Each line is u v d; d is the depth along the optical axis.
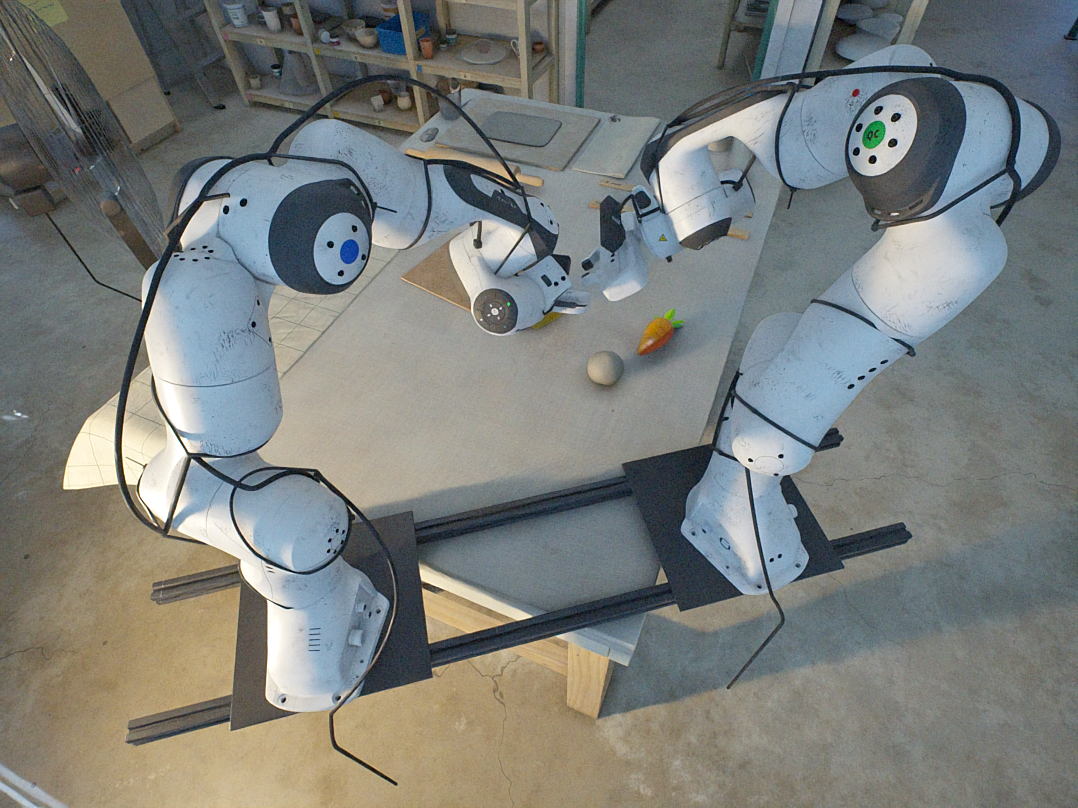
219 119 3.849
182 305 0.518
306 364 1.354
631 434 1.213
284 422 1.249
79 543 1.964
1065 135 3.529
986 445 2.146
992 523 1.952
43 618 1.808
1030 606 1.779
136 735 0.855
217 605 1.824
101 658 1.731
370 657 0.906
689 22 4.761
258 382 0.587
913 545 1.908
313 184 0.543
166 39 4.046
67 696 1.668
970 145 0.515
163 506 0.664
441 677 1.682
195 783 1.530
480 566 1.040
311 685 0.846
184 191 0.573
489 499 1.124
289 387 1.311
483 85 3.665
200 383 0.551
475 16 3.377
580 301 1.060
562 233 1.652
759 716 1.605
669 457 1.132
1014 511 1.978
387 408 1.268
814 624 1.756
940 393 2.302
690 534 1.023
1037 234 2.927
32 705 1.655
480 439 1.212
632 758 1.548
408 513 1.067
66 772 1.551
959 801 1.478
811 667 1.681
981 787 1.495
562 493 1.094
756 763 1.536
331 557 0.675
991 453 2.124
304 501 0.648
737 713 1.611
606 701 1.635
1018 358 2.410
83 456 1.274
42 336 2.593
